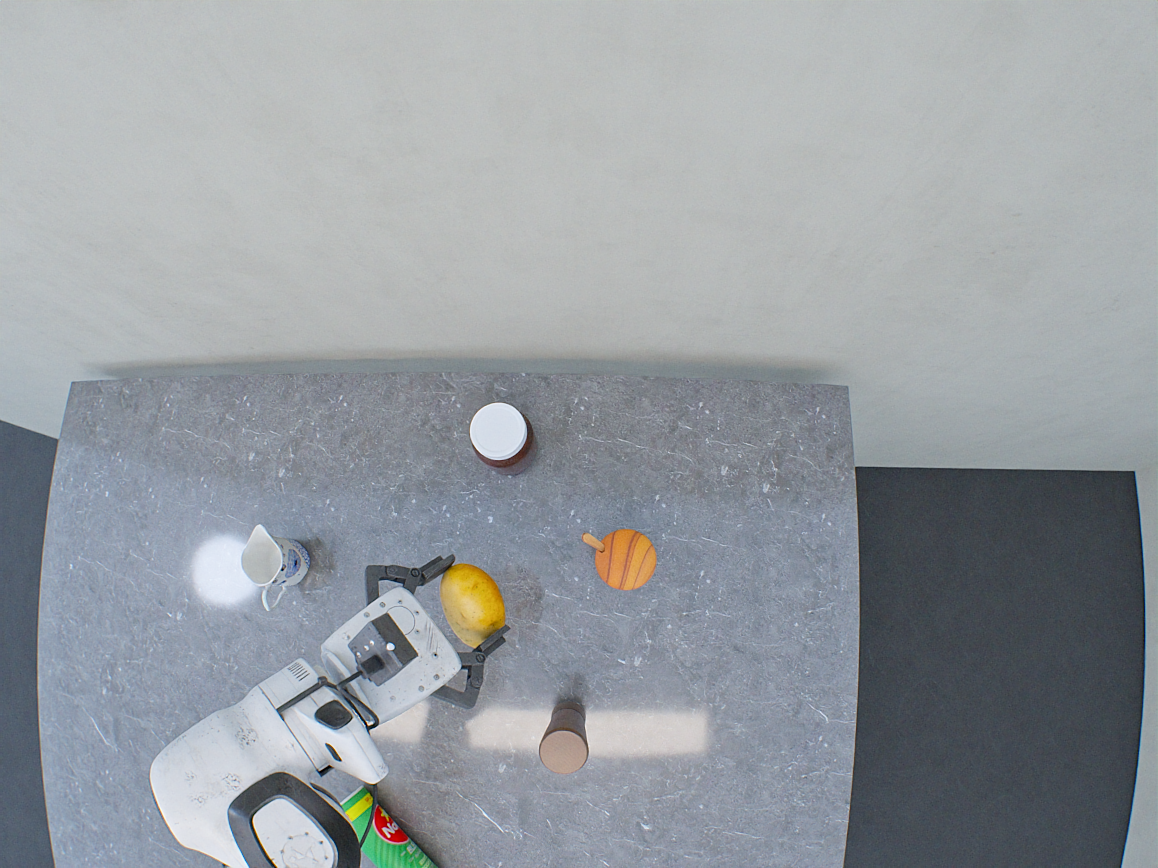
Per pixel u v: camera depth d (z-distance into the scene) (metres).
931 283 0.604
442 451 0.821
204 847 0.300
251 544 0.712
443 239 0.571
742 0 0.282
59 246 0.488
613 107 0.387
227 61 0.305
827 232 0.531
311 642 0.758
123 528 0.792
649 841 0.695
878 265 0.581
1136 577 1.610
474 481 0.811
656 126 0.406
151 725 0.718
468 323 0.781
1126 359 0.731
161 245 0.528
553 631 0.764
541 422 0.830
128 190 0.423
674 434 0.825
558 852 0.692
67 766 0.689
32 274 0.533
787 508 0.800
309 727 0.374
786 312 0.717
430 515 0.800
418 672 0.463
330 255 0.590
